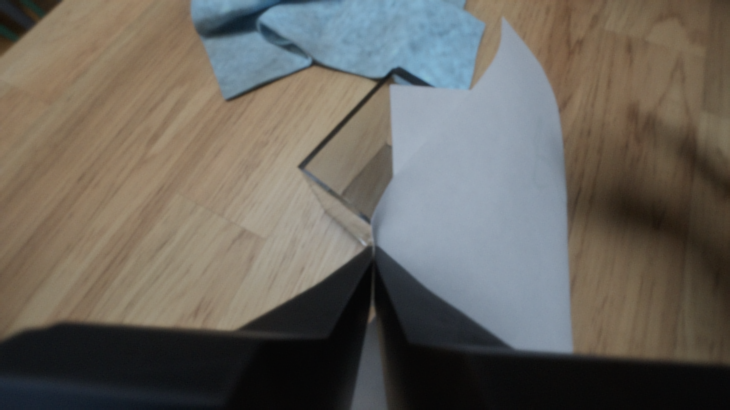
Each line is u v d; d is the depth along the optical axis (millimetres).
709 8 233
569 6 242
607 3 241
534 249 115
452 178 102
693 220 174
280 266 180
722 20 227
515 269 108
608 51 223
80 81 247
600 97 209
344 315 51
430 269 99
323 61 228
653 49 221
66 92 244
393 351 52
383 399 149
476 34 225
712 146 190
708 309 157
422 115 102
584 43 227
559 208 131
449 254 101
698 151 189
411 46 209
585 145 196
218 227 192
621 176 187
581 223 178
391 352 55
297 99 225
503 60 118
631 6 238
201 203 199
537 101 131
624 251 170
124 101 236
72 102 239
